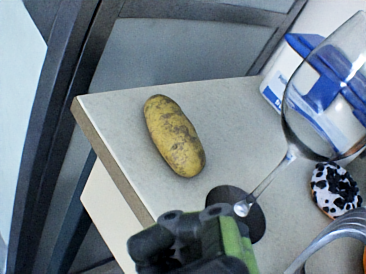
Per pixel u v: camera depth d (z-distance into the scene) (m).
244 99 0.542
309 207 0.444
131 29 0.458
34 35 0.490
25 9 0.505
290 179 0.464
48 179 0.597
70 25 0.398
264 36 0.654
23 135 0.576
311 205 0.449
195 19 0.506
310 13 0.643
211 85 0.528
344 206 0.431
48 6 0.431
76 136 0.563
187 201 0.369
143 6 0.432
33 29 0.490
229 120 0.490
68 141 0.553
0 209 0.781
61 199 0.681
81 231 0.555
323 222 0.437
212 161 0.423
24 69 0.532
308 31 0.655
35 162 0.545
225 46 0.609
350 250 0.425
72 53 0.427
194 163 0.370
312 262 0.384
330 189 0.438
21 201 0.623
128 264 0.411
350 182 0.464
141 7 0.431
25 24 0.510
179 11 0.475
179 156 0.370
